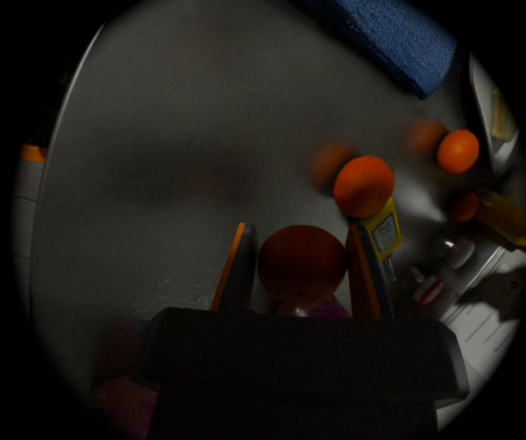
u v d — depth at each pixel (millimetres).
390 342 64
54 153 95
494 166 327
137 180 123
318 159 176
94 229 125
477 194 372
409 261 406
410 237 347
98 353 176
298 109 145
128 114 104
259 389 58
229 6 97
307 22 117
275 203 180
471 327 414
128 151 113
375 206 183
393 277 375
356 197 174
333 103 155
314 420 54
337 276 116
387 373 58
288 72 129
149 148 117
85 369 178
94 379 190
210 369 62
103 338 170
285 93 136
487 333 388
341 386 57
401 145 215
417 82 155
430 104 203
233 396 59
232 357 65
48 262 119
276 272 116
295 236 117
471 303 426
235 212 166
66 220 114
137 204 130
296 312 249
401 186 254
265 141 147
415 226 334
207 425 54
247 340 68
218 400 59
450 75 195
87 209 117
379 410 54
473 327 411
